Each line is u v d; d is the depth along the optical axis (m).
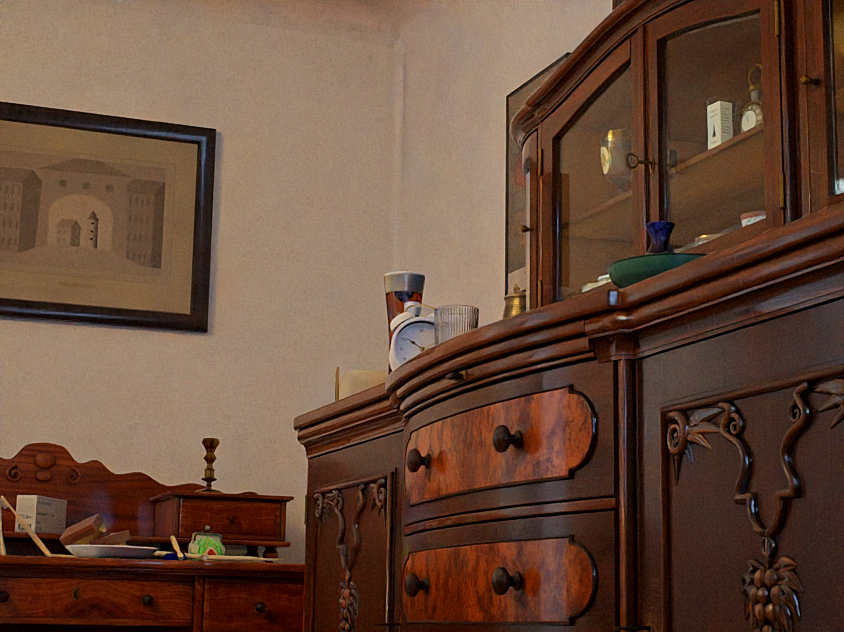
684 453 1.886
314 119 4.760
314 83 4.780
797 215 2.166
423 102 4.691
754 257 1.736
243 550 4.455
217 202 4.605
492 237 4.119
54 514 4.064
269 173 4.679
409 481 2.639
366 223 4.762
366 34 4.866
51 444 4.224
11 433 4.277
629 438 2.010
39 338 4.350
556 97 2.885
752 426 1.756
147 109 4.576
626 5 2.612
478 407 2.330
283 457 4.544
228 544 4.093
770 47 2.241
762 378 1.749
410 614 2.572
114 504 4.256
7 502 3.747
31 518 3.966
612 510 2.048
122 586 3.608
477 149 4.266
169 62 4.625
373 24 4.856
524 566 2.157
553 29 3.871
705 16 2.418
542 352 2.157
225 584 3.673
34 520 3.963
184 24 4.662
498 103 4.157
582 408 2.078
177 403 4.458
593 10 3.671
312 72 4.784
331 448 3.170
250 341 4.567
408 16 4.793
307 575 3.256
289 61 4.763
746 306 1.785
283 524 4.167
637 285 1.977
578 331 2.079
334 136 4.774
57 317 4.350
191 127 4.584
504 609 2.194
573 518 2.076
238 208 4.625
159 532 4.211
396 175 4.818
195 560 3.624
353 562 2.974
